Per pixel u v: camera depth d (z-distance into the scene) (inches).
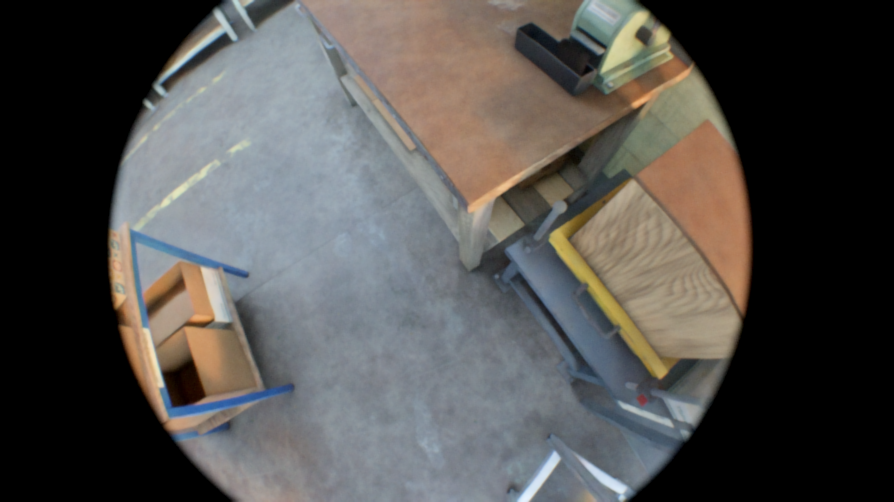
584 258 30.06
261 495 45.61
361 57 29.23
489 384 48.35
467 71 26.77
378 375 50.90
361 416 48.97
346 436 48.12
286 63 81.37
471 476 43.97
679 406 31.27
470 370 49.43
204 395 44.25
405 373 50.51
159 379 27.23
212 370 37.31
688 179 17.24
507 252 36.54
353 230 60.50
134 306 28.65
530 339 49.85
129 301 28.97
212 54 91.18
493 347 50.18
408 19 30.53
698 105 27.22
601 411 37.45
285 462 47.51
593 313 32.87
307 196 64.58
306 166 67.32
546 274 34.97
